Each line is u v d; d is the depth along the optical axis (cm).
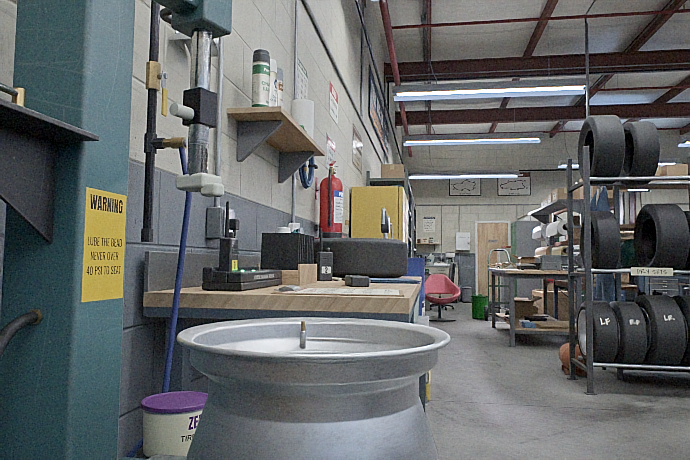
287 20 270.8
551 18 613.2
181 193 155.5
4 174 65.4
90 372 75.6
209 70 104.7
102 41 78.3
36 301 73.6
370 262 249.2
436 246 1361.9
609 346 406.4
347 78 467.9
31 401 72.7
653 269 412.7
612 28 737.1
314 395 58.7
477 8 683.4
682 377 467.8
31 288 73.8
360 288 160.1
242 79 205.9
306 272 183.9
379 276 252.8
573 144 1325.6
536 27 739.3
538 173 1334.2
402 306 120.9
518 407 364.0
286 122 201.0
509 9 685.7
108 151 79.8
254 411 60.0
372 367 58.2
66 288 73.0
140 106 133.4
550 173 1329.6
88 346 75.2
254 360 57.2
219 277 137.7
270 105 201.2
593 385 403.6
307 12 314.9
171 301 129.8
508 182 1342.6
